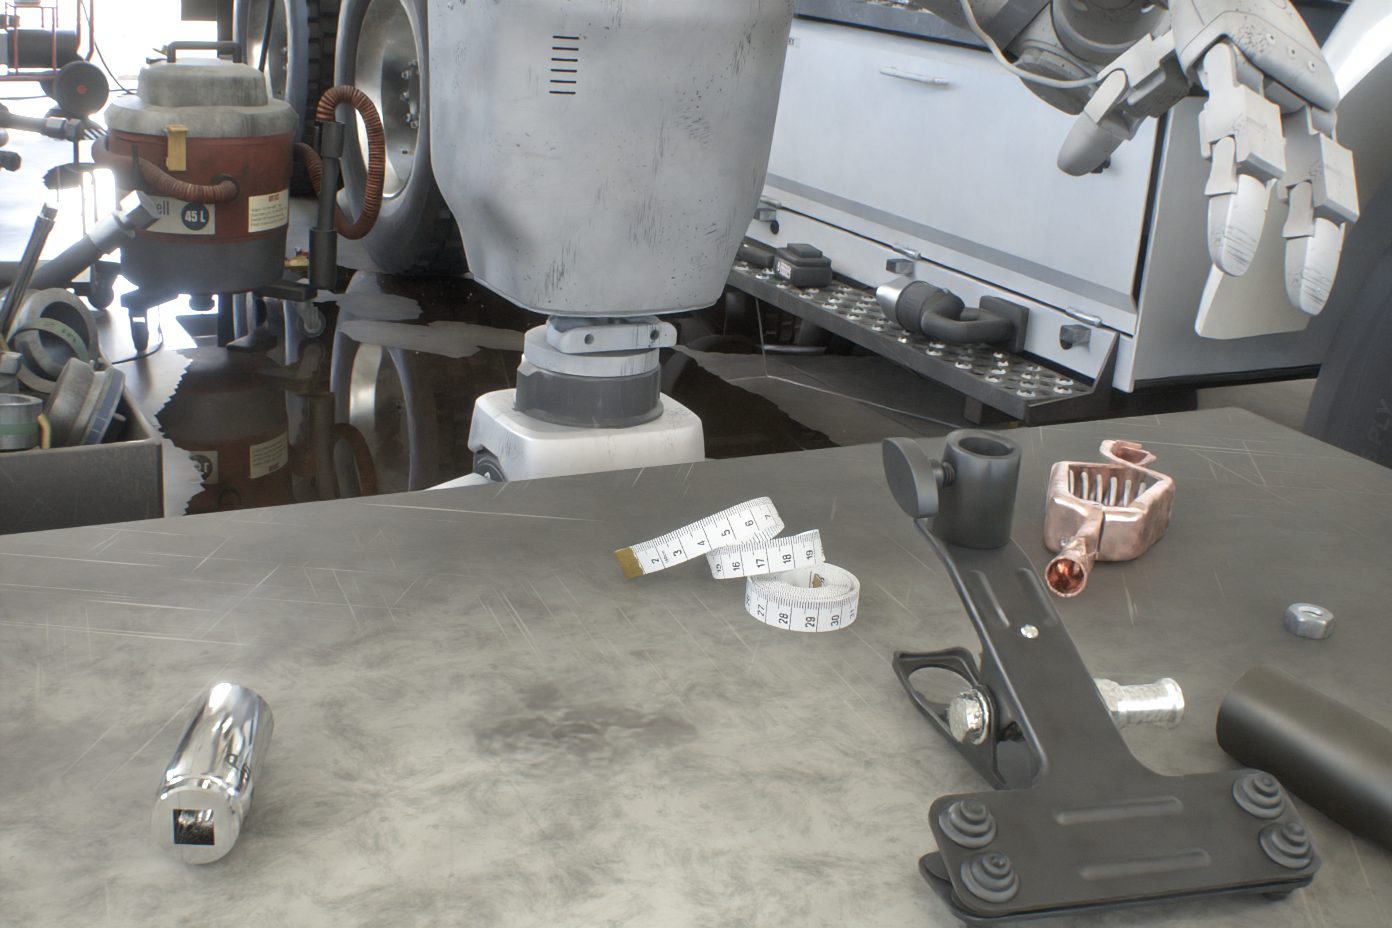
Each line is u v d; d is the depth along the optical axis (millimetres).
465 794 472
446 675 543
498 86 883
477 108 900
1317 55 727
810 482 757
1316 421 1919
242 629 563
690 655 573
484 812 464
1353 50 1770
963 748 506
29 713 494
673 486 737
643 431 1000
